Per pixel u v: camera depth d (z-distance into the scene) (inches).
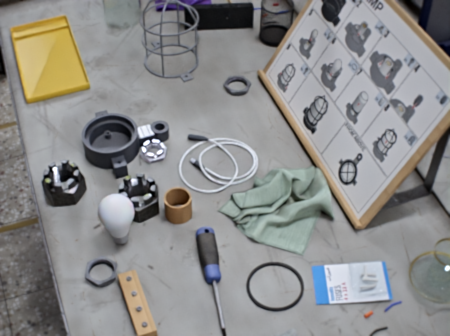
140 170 50.14
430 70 42.43
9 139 98.30
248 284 43.22
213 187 49.00
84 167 50.37
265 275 43.87
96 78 57.35
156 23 58.33
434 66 42.19
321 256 44.85
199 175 49.79
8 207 89.52
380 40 46.33
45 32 61.66
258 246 45.45
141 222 46.73
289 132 52.78
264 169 50.16
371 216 45.39
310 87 51.87
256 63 58.57
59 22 62.77
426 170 50.03
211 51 59.74
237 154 51.20
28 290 80.68
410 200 47.96
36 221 87.91
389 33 45.69
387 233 46.08
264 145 51.83
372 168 45.71
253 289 43.15
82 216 47.22
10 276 82.03
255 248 45.34
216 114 54.19
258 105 54.90
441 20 53.10
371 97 46.51
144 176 47.28
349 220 46.88
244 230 46.26
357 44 48.17
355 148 47.25
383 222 46.73
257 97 55.56
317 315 41.80
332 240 45.73
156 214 47.18
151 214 46.83
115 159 49.28
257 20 62.96
